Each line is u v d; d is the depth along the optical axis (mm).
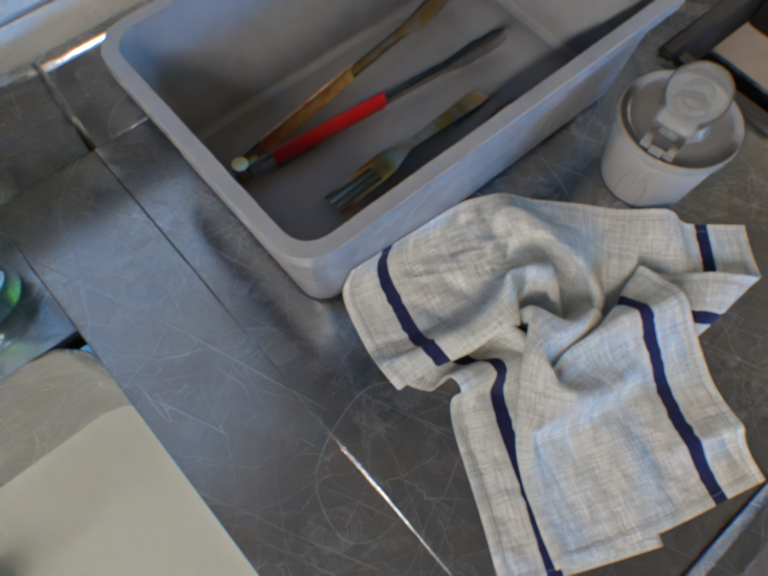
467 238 547
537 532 459
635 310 487
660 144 504
